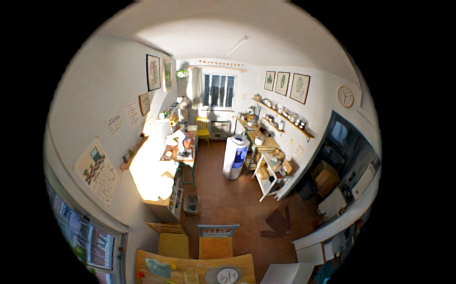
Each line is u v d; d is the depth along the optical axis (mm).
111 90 471
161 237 992
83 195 253
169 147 1952
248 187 2214
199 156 2951
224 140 3644
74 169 210
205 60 2024
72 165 195
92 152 386
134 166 950
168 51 1146
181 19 311
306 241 800
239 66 2145
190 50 1274
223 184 2270
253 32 486
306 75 861
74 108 160
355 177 688
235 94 2700
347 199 675
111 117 558
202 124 3142
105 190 486
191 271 539
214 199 1981
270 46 694
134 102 853
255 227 1516
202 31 585
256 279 721
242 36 626
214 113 3027
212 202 1929
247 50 1088
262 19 230
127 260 392
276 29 296
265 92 2251
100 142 466
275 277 541
